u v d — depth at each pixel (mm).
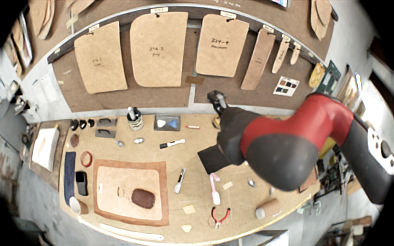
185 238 416
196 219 486
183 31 398
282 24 357
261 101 823
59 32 161
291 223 981
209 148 713
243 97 784
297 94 772
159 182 578
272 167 133
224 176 629
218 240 413
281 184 121
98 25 274
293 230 875
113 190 502
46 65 252
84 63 389
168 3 320
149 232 410
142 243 357
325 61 454
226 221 483
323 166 1554
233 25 378
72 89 525
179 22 364
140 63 486
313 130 115
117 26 314
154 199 508
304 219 946
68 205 319
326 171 1472
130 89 651
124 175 564
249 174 641
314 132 114
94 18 251
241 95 769
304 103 154
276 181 127
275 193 567
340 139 95
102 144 645
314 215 913
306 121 127
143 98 718
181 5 336
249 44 494
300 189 548
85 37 282
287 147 124
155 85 594
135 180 561
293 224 956
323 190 1203
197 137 749
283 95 780
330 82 601
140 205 470
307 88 713
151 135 726
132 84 627
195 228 456
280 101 831
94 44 336
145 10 299
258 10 328
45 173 338
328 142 1336
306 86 697
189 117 825
